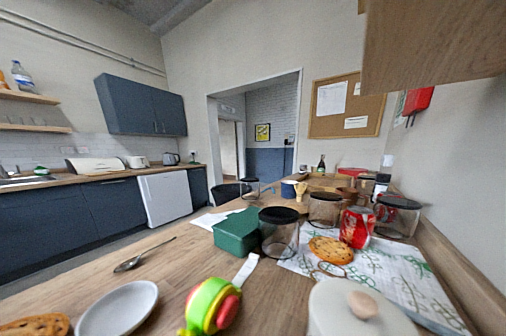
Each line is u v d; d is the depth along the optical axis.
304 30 1.249
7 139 1.283
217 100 3.063
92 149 1.709
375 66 0.231
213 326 0.188
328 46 1.199
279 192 0.819
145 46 1.962
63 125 1.519
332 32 1.165
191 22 1.766
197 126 2.184
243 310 0.226
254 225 0.360
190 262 0.323
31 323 0.183
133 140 2.008
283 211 0.330
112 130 1.733
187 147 2.428
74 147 1.596
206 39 1.728
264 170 4.058
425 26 0.155
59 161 1.529
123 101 1.621
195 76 1.953
